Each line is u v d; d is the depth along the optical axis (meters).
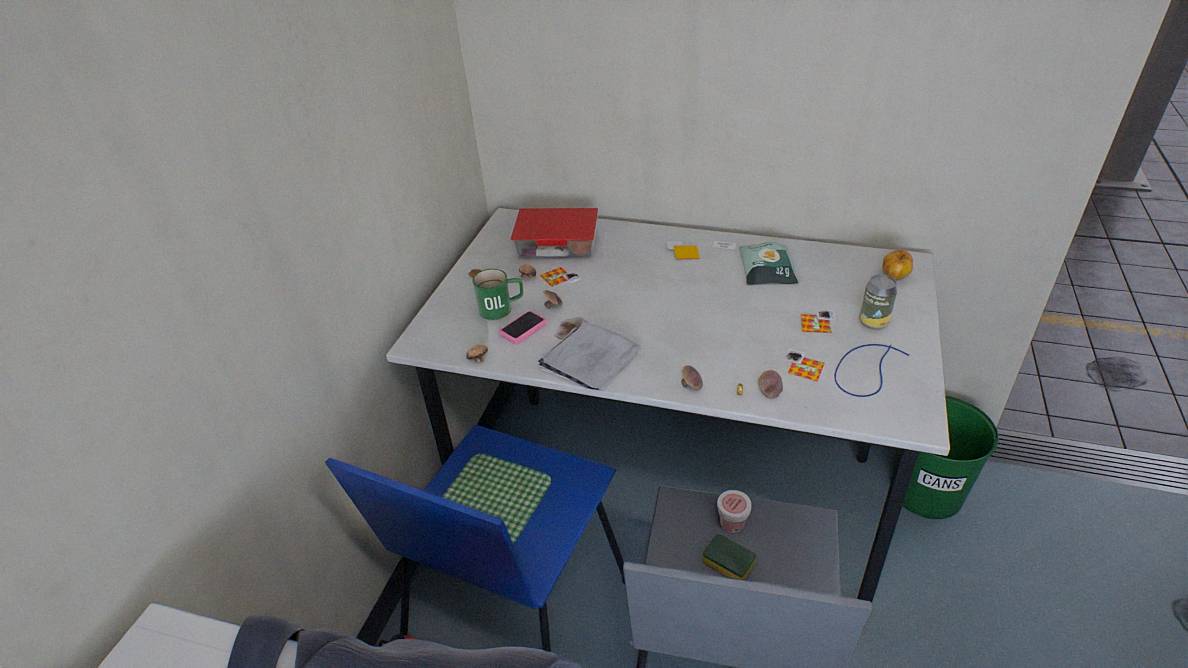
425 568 2.137
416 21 1.754
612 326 1.765
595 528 2.213
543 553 1.631
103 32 1.015
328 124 1.494
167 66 1.118
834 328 1.719
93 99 1.014
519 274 1.951
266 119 1.327
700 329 1.740
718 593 1.199
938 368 1.600
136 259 1.111
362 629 1.895
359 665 1.013
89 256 1.039
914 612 1.964
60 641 1.082
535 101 2.015
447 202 2.024
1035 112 1.688
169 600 1.267
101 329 1.072
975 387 2.184
